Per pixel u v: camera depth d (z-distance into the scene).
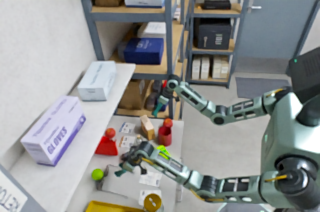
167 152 1.176
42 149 0.625
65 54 0.936
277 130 0.761
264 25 2.961
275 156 0.749
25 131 0.744
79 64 1.052
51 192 0.622
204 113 1.124
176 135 1.315
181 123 1.391
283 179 0.646
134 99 1.469
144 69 1.269
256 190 0.700
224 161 2.222
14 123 0.696
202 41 2.775
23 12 0.699
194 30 3.082
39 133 0.638
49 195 0.615
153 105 1.506
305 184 0.601
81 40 1.054
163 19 1.018
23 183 0.647
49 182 0.646
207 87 3.203
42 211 0.527
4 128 0.660
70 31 0.959
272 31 2.998
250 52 3.249
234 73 3.461
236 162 2.207
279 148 0.720
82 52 1.071
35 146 0.621
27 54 0.728
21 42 0.700
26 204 0.473
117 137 1.321
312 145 0.661
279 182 0.652
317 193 0.613
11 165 0.696
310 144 0.664
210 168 2.166
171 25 1.030
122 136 1.321
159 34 1.530
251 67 3.410
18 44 0.688
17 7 0.675
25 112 0.738
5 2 0.632
